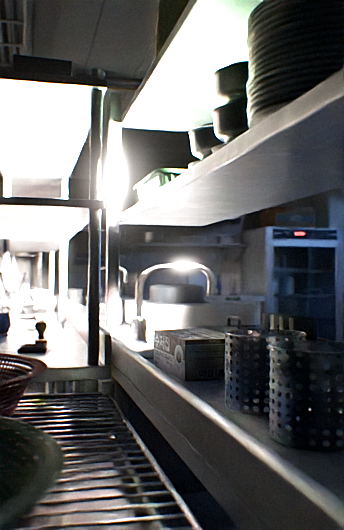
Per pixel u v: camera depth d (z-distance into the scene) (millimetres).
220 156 704
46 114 1416
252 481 460
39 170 2176
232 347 803
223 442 529
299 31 593
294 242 5241
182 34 930
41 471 406
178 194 954
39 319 2331
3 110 1383
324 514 348
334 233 5331
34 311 2587
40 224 1594
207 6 832
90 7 2693
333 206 5702
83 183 5473
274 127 549
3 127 1543
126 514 692
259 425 725
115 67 3468
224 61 1046
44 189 2660
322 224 5826
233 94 907
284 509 402
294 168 718
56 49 3196
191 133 1061
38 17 2800
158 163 5600
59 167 2113
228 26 899
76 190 5455
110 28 2920
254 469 456
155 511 629
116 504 722
